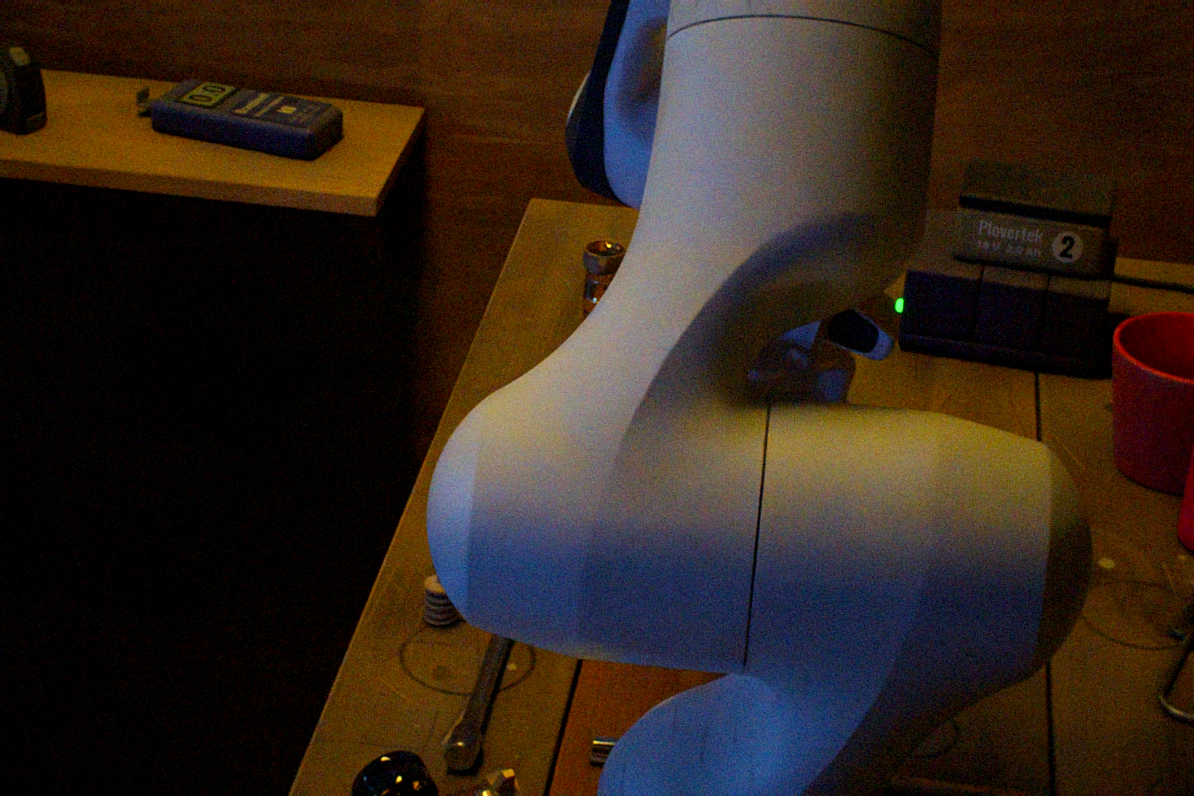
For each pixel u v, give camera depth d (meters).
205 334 2.318
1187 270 2.087
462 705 1.486
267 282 2.285
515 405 0.977
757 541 0.979
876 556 0.941
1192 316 1.785
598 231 2.096
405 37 2.161
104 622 2.479
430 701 1.488
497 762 1.438
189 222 2.269
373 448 2.348
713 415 0.960
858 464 0.953
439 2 2.143
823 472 0.951
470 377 1.854
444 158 2.206
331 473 2.366
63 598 2.473
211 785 2.551
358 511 2.381
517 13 2.137
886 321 1.593
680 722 1.043
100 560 2.447
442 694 1.495
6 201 2.285
